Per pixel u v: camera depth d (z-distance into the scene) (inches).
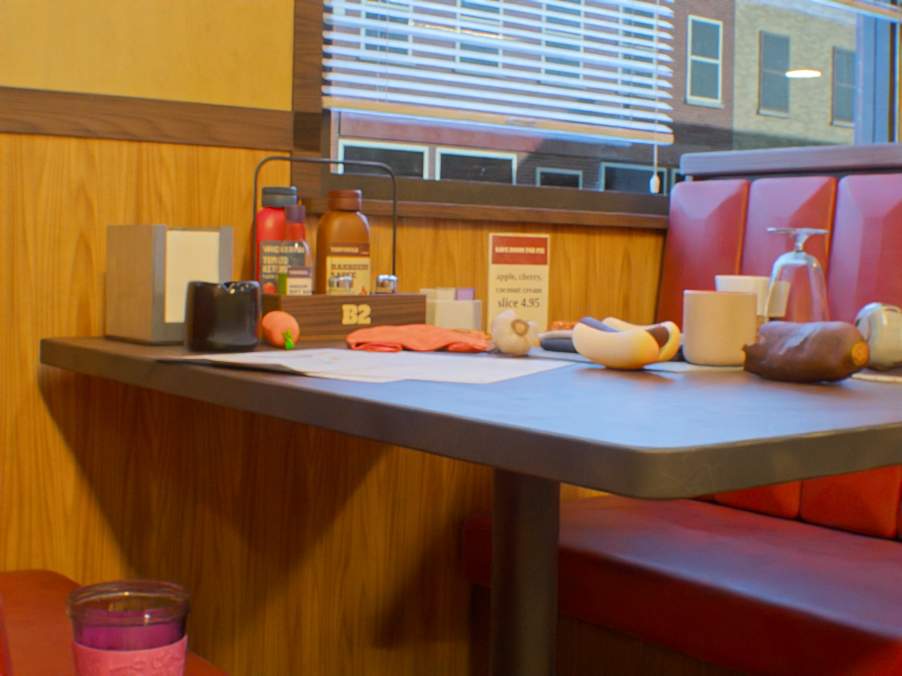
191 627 72.78
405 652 82.15
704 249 88.66
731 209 87.60
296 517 76.67
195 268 61.68
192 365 50.66
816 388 46.41
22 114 65.02
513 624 55.80
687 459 31.05
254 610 75.24
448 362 54.19
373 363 52.62
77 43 66.85
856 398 43.13
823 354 46.40
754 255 85.19
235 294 57.02
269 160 67.45
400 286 80.36
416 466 81.87
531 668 55.81
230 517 73.96
